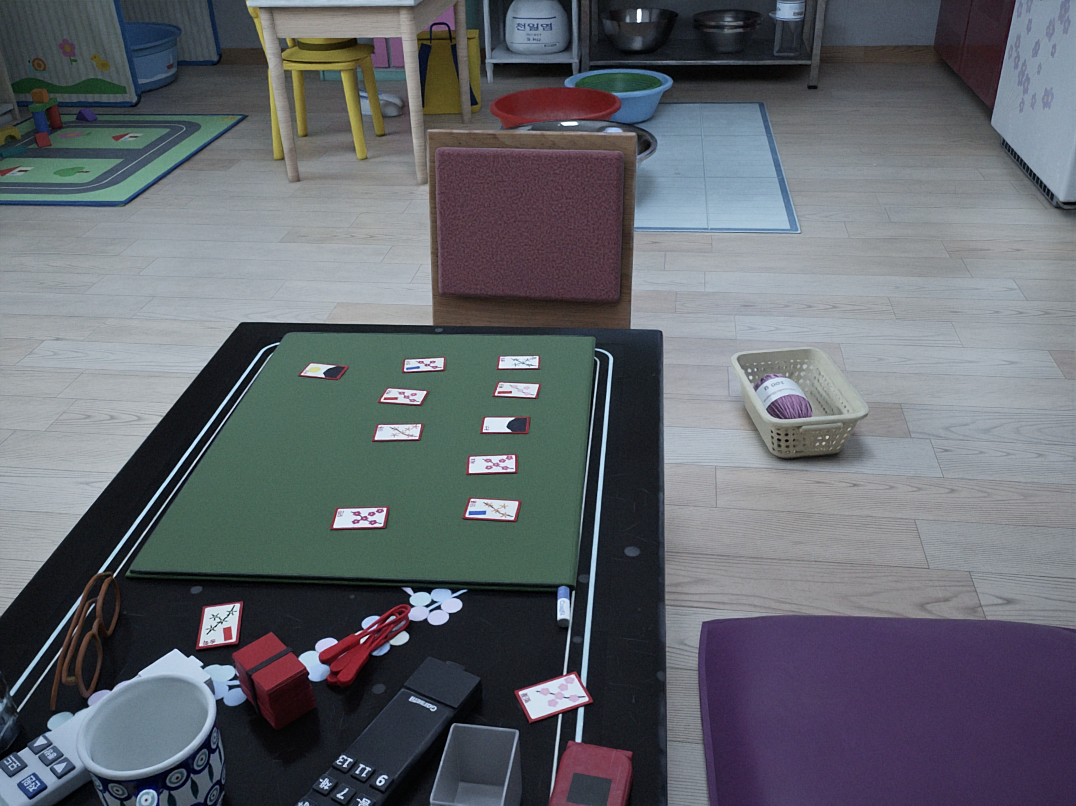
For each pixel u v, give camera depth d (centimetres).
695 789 107.9
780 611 131.0
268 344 135.8
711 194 270.7
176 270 237.5
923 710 109.9
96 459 167.8
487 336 133.8
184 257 244.5
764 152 301.5
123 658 85.6
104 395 186.6
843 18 393.3
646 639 85.4
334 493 103.8
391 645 85.8
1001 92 295.0
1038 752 104.2
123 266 240.7
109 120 357.5
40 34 365.7
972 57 334.1
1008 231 241.6
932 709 110.0
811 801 99.6
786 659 116.3
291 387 123.5
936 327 199.4
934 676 113.7
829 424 154.7
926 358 188.6
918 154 295.6
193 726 72.6
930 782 101.3
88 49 366.3
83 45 365.6
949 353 190.0
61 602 92.0
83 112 356.6
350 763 72.5
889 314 205.1
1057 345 191.3
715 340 197.7
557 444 110.4
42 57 370.4
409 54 268.4
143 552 96.5
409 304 216.9
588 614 88.3
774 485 155.2
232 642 86.4
